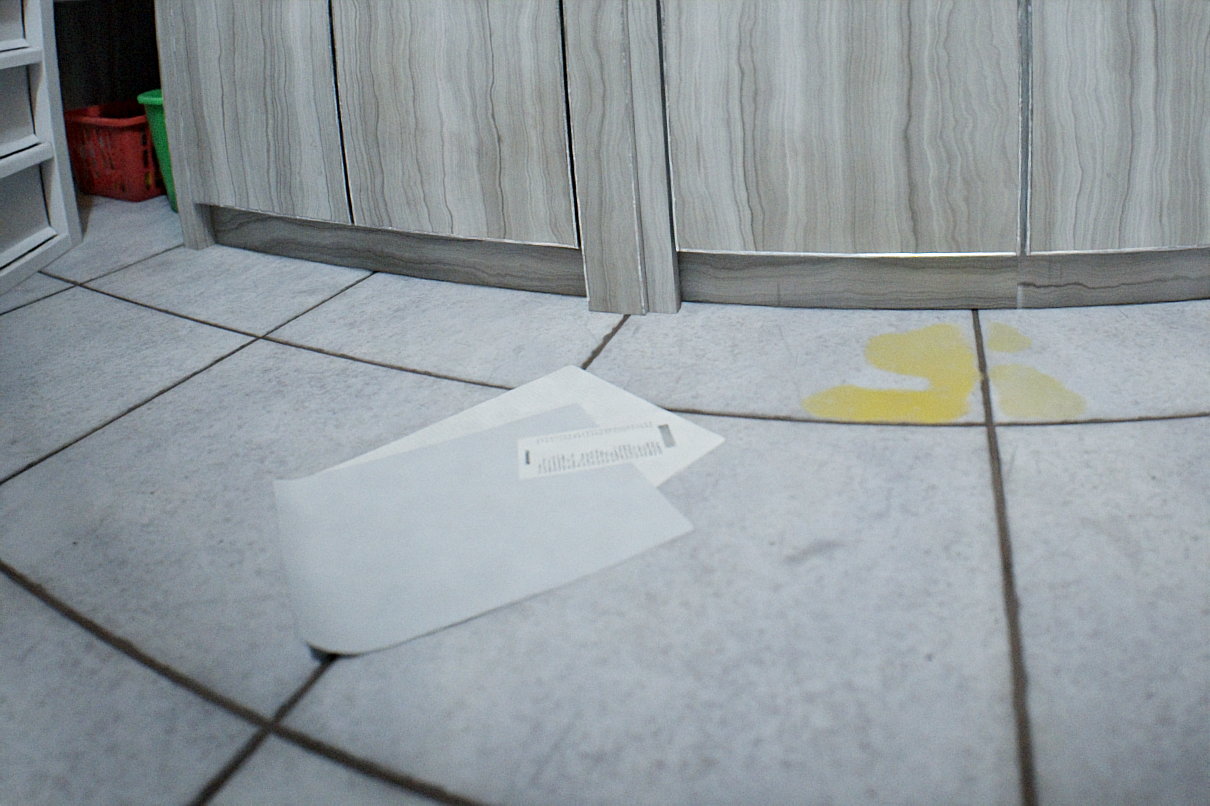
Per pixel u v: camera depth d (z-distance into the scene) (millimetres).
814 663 357
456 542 450
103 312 736
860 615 394
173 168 976
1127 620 361
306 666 320
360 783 251
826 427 612
